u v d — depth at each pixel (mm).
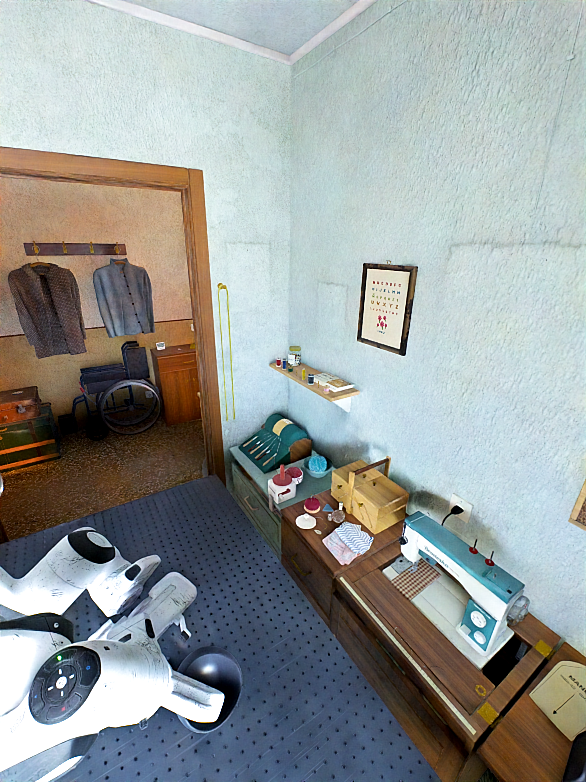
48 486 2754
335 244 1525
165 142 1384
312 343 1828
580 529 919
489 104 903
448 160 1027
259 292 1827
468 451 1165
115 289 3205
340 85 1319
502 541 1121
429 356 1224
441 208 1077
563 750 760
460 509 1212
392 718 714
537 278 892
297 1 1164
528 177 863
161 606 688
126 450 3267
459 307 1092
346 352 1607
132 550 1107
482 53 891
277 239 1781
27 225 2781
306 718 712
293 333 1970
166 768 636
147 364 3478
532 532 1031
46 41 1110
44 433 2954
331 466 1736
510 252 934
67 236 2946
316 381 1663
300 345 1932
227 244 1654
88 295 3174
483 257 998
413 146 1114
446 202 1059
